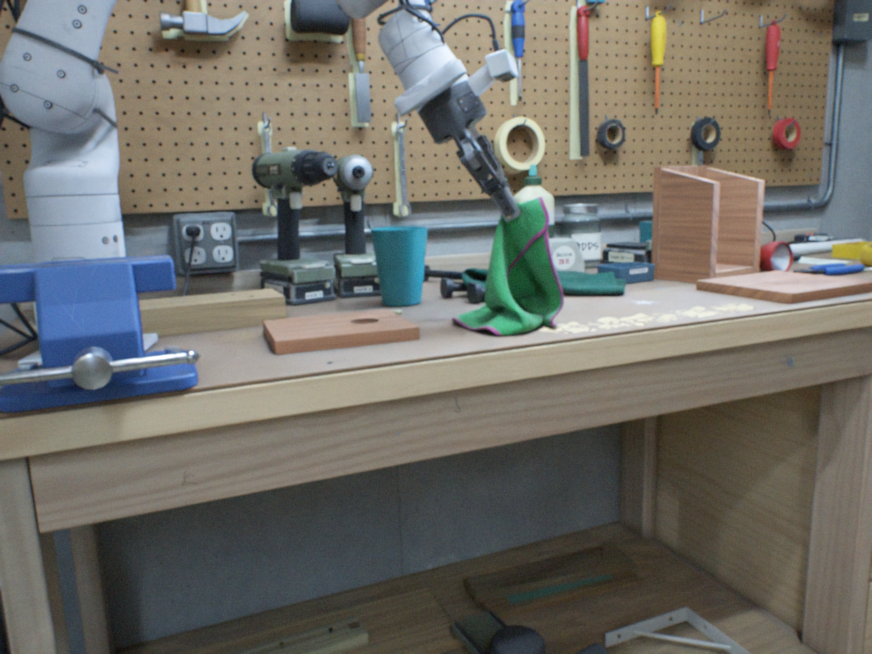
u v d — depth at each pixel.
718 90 1.650
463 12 1.377
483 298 1.116
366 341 0.830
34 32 0.702
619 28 1.519
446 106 0.844
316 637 1.284
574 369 0.844
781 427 1.336
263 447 0.747
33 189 0.746
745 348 0.996
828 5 1.737
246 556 1.415
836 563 1.212
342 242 1.384
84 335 0.581
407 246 1.059
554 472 1.680
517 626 1.139
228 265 1.244
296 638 1.283
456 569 1.578
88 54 0.718
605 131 1.515
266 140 1.257
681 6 1.571
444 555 1.598
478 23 1.392
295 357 0.784
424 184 1.405
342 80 1.308
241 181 1.268
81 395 0.632
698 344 0.914
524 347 0.813
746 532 1.444
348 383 0.735
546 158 1.502
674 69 1.592
